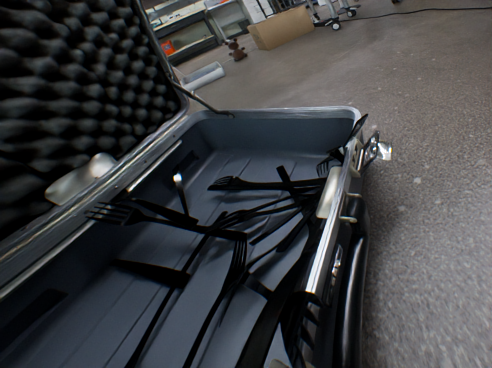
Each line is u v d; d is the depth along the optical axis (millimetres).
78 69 256
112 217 251
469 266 168
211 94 1094
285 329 107
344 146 236
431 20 938
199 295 198
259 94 843
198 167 407
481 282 157
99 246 236
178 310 191
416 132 375
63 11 258
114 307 210
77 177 243
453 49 610
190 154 409
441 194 249
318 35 1502
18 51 219
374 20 1331
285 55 1297
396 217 244
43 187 226
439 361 137
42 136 227
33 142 219
